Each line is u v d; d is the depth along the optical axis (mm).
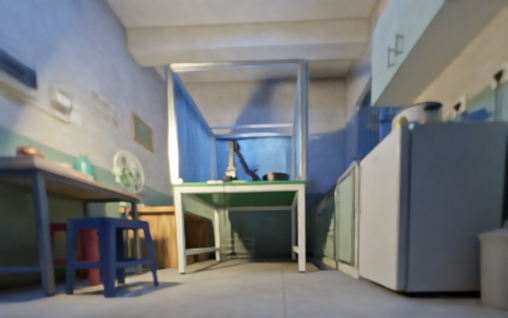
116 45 2412
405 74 1422
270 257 3627
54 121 1731
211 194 2212
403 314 817
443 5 1007
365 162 1358
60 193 1694
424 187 993
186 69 1824
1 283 1381
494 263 852
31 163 1109
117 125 2408
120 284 1520
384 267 1132
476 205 994
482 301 925
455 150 978
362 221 1423
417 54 1270
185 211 2591
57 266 1735
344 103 3422
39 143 1618
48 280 1189
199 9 2371
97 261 1378
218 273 1970
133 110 2679
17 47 1492
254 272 1994
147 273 2051
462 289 1024
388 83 1505
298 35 2527
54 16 1744
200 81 3431
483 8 1021
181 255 1930
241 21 2508
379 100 1684
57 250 1737
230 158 2038
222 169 3085
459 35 1155
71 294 1241
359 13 2442
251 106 3459
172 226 2441
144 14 2412
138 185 2174
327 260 2542
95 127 2118
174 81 1986
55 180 1237
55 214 1726
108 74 2292
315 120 3452
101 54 2204
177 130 2028
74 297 1169
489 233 865
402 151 984
